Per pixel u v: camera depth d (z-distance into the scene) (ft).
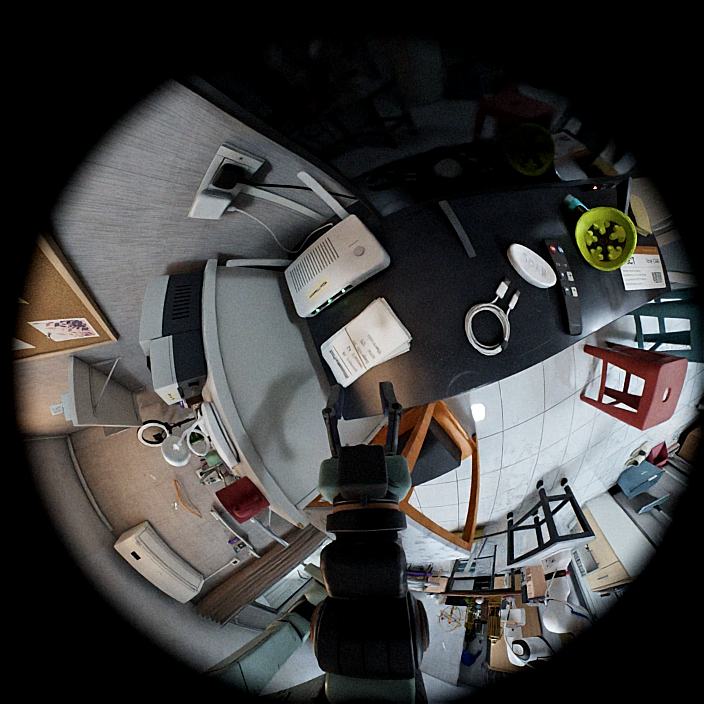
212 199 0.192
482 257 0.542
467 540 0.595
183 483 1.769
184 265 0.508
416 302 0.767
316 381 1.267
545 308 0.409
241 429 0.669
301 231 0.990
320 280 0.856
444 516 2.788
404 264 0.745
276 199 0.524
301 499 0.791
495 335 0.613
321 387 1.290
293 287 0.960
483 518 2.203
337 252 0.776
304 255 0.877
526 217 0.257
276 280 1.174
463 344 0.702
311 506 1.153
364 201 0.397
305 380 1.184
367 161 0.189
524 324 0.512
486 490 2.208
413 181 0.288
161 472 1.228
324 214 0.883
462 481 2.493
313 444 1.053
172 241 0.253
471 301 0.639
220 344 0.715
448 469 1.803
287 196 0.558
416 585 2.655
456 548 0.494
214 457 1.806
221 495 0.523
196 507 1.657
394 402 0.507
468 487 2.431
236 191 0.268
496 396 2.056
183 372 0.505
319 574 0.436
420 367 0.824
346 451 0.265
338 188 0.633
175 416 2.531
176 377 0.459
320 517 1.027
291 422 0.981
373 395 0.976
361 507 0.220
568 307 0.274
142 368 0.777
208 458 1.690
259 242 0.878
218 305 0.722
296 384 1.109
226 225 0.507
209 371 0.638
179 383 0.486
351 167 0.210
